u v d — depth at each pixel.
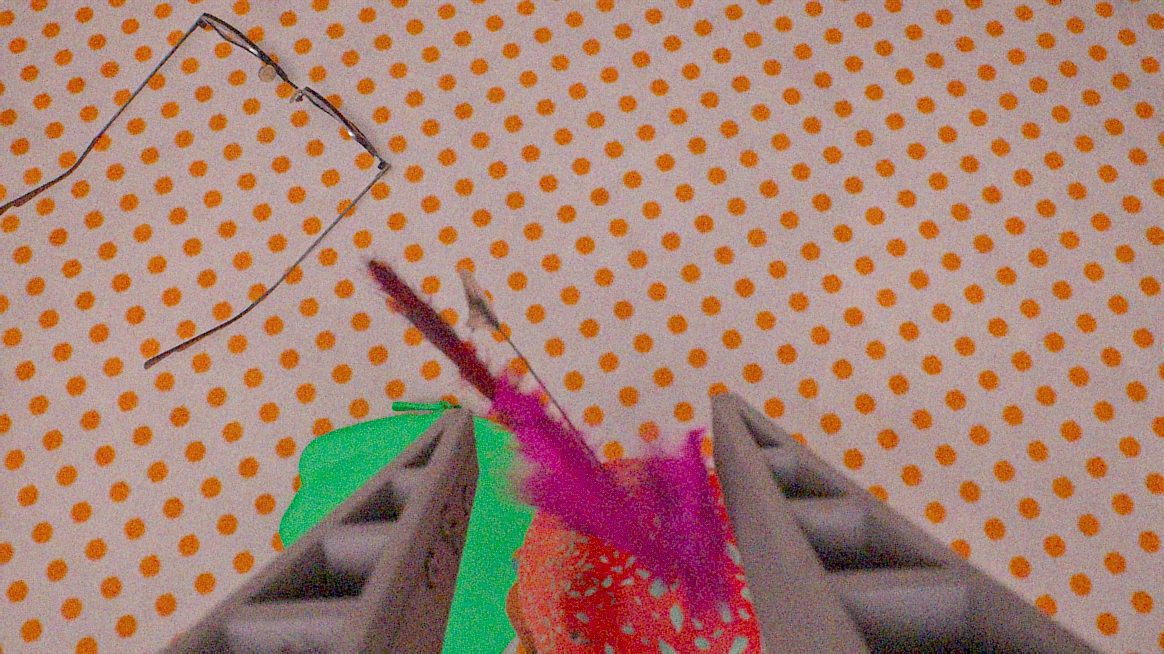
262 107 0.427
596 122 0.422
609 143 0.419
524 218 0.410
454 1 0.440
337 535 0.091
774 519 0.087
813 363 0.390
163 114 0.427
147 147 0.422
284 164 0.419
